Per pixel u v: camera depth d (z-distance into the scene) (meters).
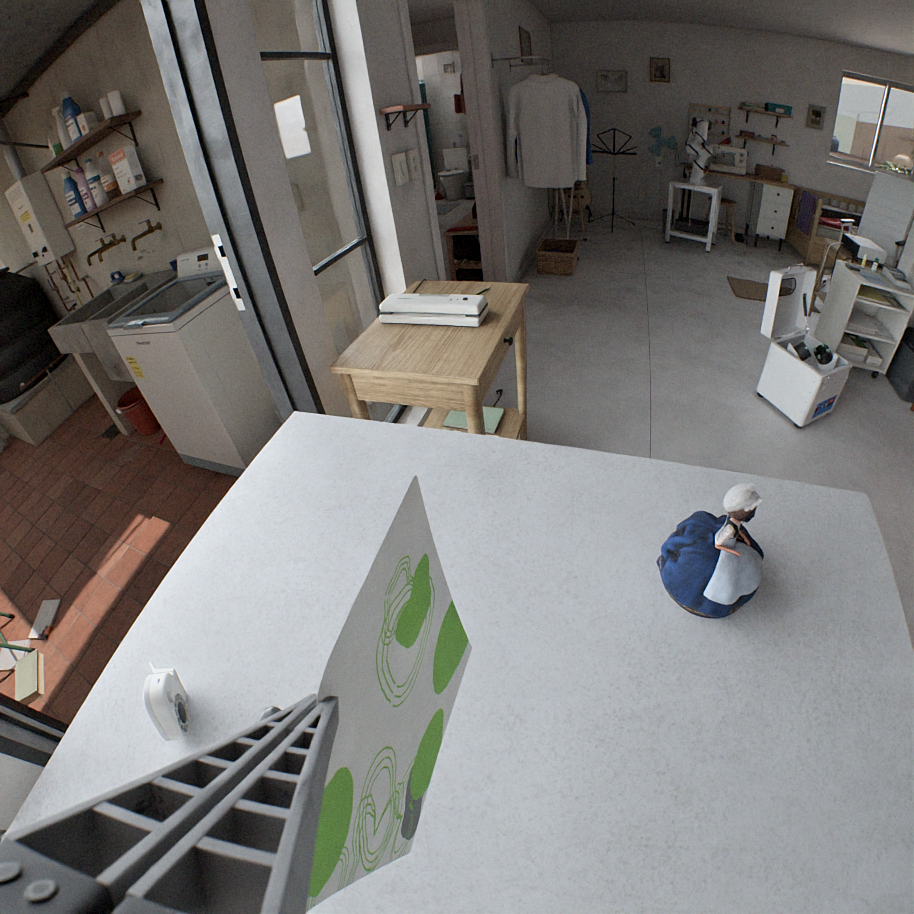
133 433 2.434
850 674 0.438
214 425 1.697
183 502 1.909
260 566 0.711
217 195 0.800
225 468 1.926
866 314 2.054
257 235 0.864
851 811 0.314
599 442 1.897
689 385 2.132
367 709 0.199
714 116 3.422
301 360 1.116
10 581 1.598
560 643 0.567
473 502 0.770
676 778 0.408
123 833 0.051
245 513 0.806
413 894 0.346
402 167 1.343
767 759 0.395
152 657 0.584
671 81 3.331
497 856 0.374
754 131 3.351
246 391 1.773
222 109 0.655
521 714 0.502
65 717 1.107
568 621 0.590
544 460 0.824
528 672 0.543
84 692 1.191
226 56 0.609
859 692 0.416
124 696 0.530
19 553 1.745
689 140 3.466
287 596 0.663
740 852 0.324
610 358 2.373
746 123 3.329
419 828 0.406
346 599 0.653
